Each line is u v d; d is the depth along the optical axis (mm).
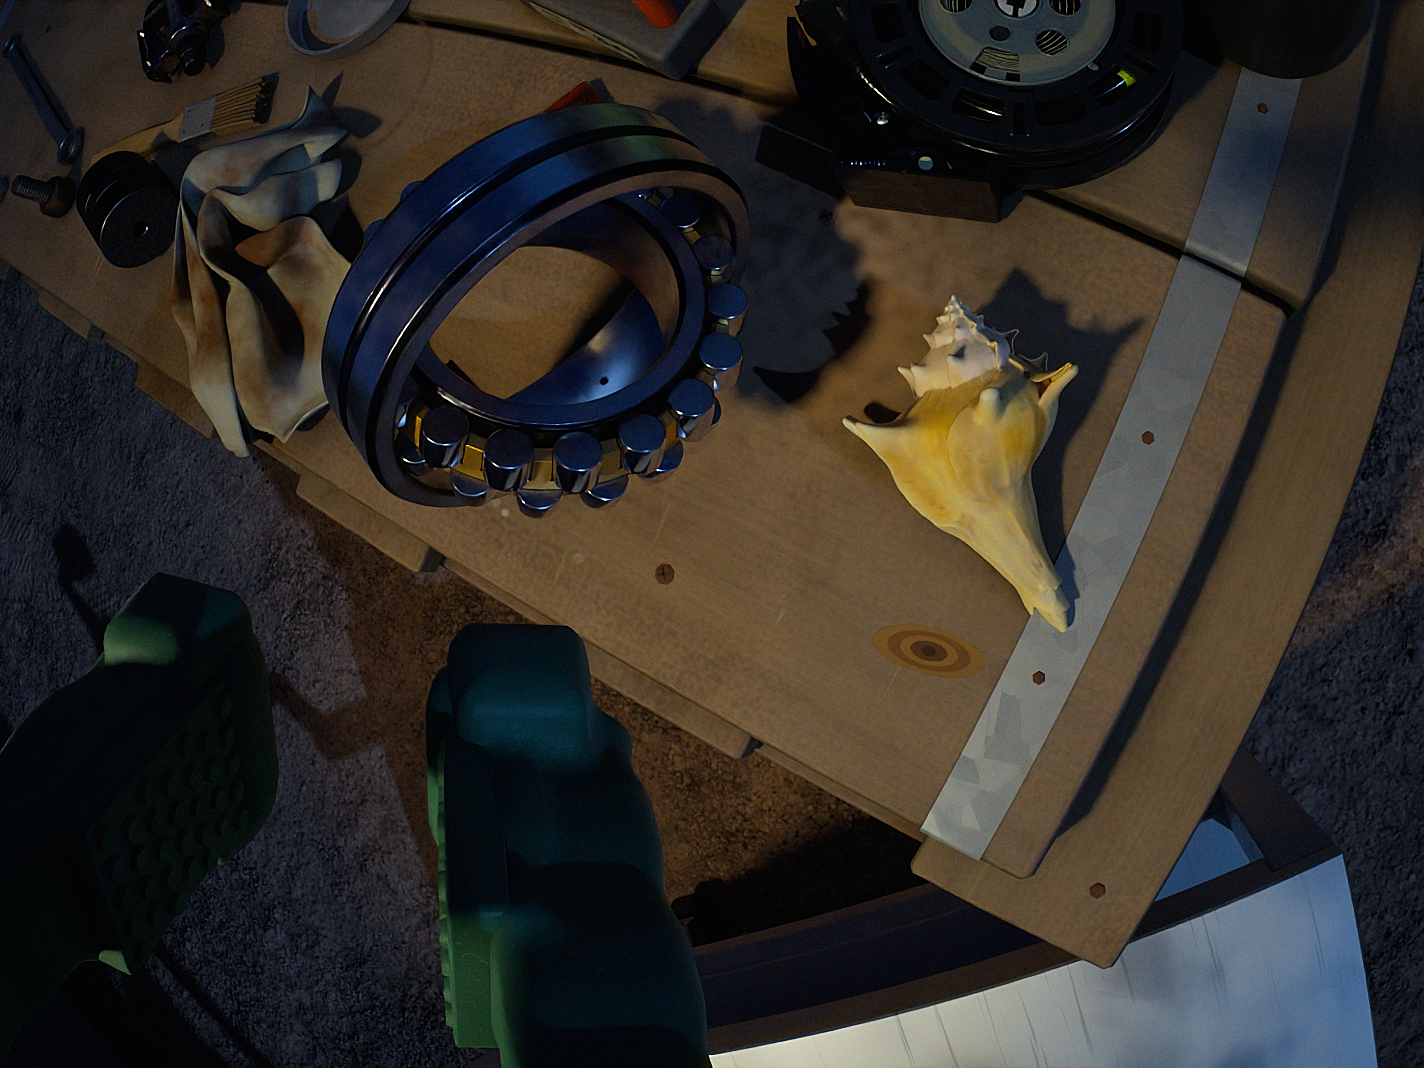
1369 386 328
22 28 646
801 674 368
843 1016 471
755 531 376
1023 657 338
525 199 251
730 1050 477
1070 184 328
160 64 505
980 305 350
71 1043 1178
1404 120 319
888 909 684
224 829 104
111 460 1323
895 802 352
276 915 1164
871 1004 479
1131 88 290
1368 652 740
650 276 344
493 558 417
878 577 359
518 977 76
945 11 307
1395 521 735
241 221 437
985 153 316
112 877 80
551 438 296
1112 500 330
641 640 391
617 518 397
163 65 512
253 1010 1183
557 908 83
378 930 1100
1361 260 329
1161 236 329
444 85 443
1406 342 733
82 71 583
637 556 393
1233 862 585
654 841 95
